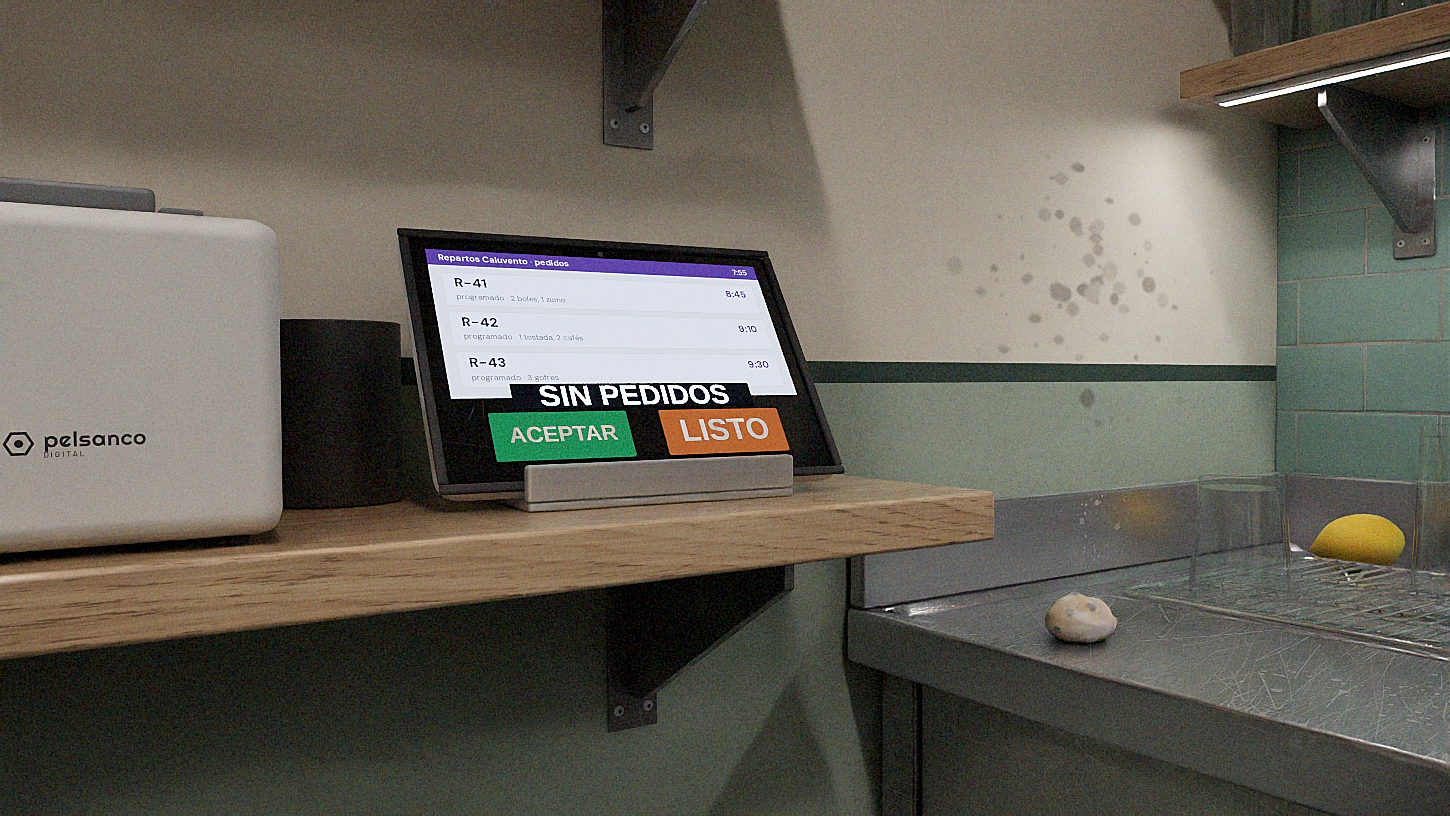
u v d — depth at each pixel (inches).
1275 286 49.50
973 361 38.57
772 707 33.88
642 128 30.63
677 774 31.98
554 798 29.76
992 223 38.97
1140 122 43.67
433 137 27.51
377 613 17.60
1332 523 42.75
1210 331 46.68
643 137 30.73
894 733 35.02
